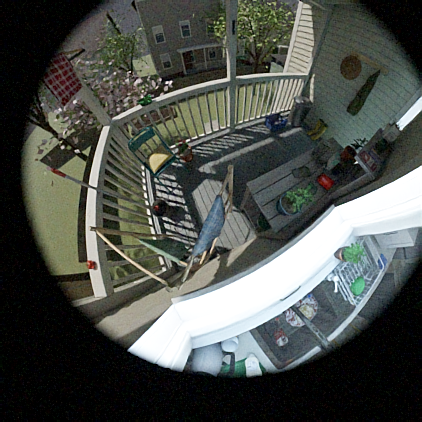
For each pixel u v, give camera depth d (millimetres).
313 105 1942
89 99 713
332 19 848
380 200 279
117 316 207
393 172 258
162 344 133
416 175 148
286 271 381
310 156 941
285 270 384
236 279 374
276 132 2286
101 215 610
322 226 467
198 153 2017
